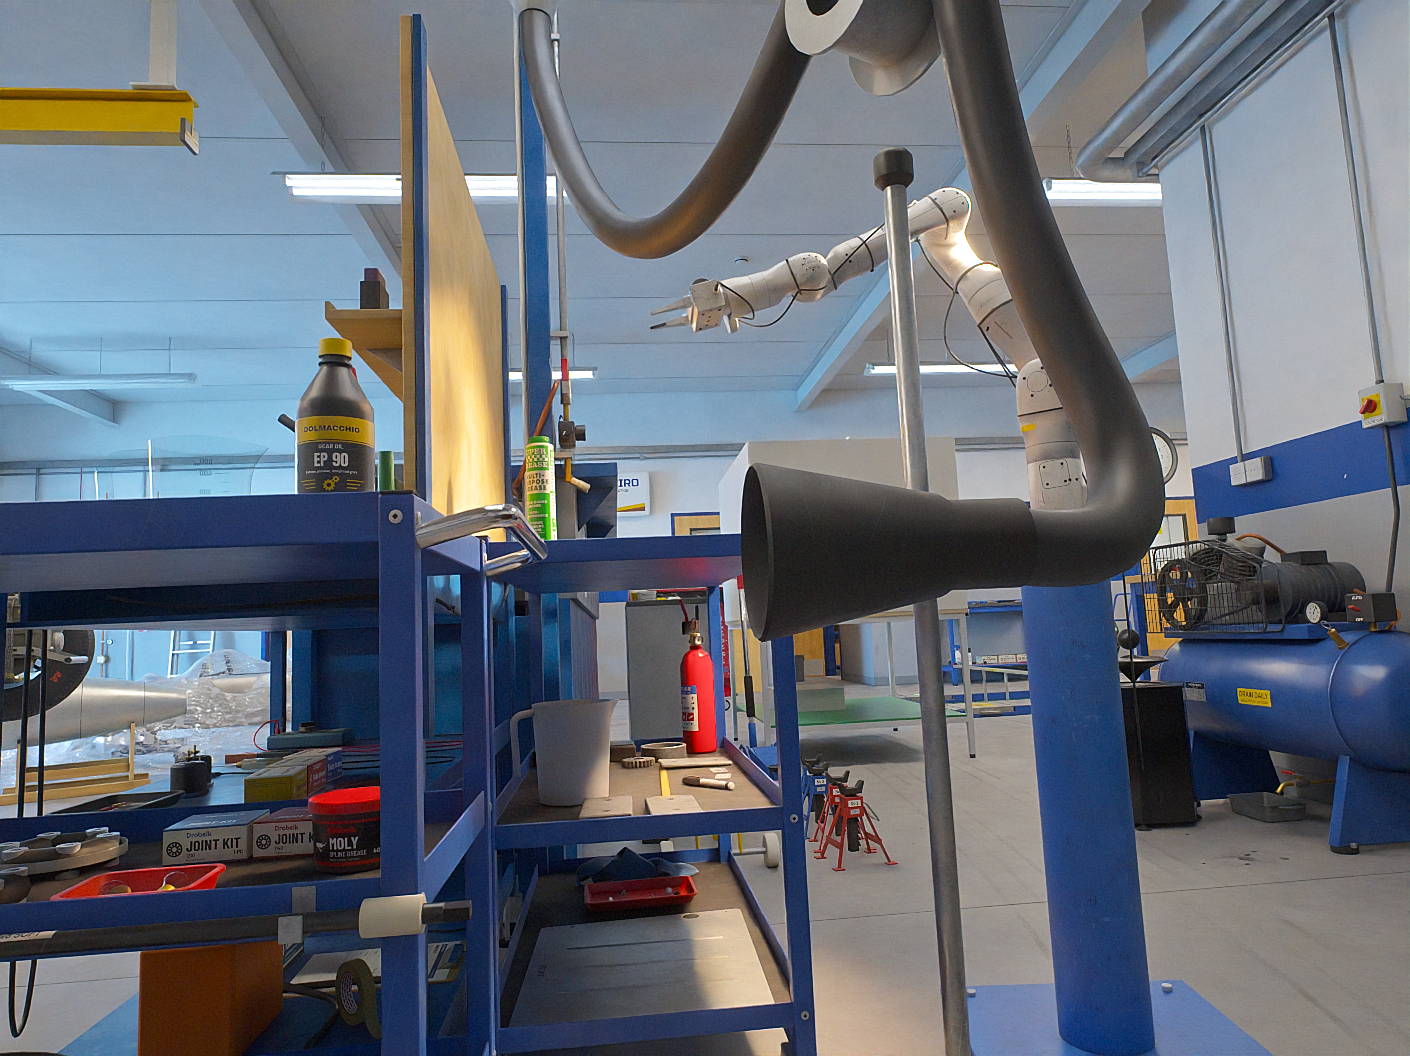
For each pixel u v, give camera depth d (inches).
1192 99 147.25
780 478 32.00
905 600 33.07
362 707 94.63
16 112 118.07
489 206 229.53
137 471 384.86
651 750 79.68
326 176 183.01
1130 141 212.45
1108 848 59.10
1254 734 118.59
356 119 188.93
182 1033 49.87
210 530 29.93
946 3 41.95
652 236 64.45
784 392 421.22
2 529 29.27
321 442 33.71
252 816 41.01
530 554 46.50
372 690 94.94
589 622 166.94
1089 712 60.10
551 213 234.89
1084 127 205.37
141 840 44.06
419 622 30.79
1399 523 115.79
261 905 28.74
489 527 31.22
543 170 98.49
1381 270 117.16
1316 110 126.85
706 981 56.77
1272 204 135.76
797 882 51.14
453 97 182.88
